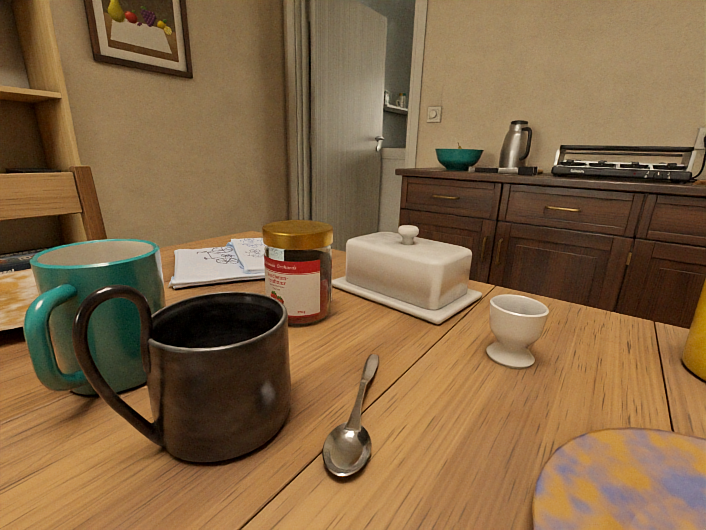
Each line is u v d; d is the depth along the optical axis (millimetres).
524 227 1433
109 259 299
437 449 226
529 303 332
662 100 1446
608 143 1578
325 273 402
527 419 254
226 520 179
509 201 1451
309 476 204
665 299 1226
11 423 235
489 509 188
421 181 1645
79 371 243
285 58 2514
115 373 259
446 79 1915
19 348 321
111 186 1817
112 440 225
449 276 408
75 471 202
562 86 1628
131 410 196
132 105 1821
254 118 2416
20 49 1445
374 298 441
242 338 272
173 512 182
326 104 2704
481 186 1495
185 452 204
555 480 188
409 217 1723
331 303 438
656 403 276
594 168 1333
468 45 1816
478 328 386
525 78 1704
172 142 2016
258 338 200
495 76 1776
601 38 1512
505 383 294
